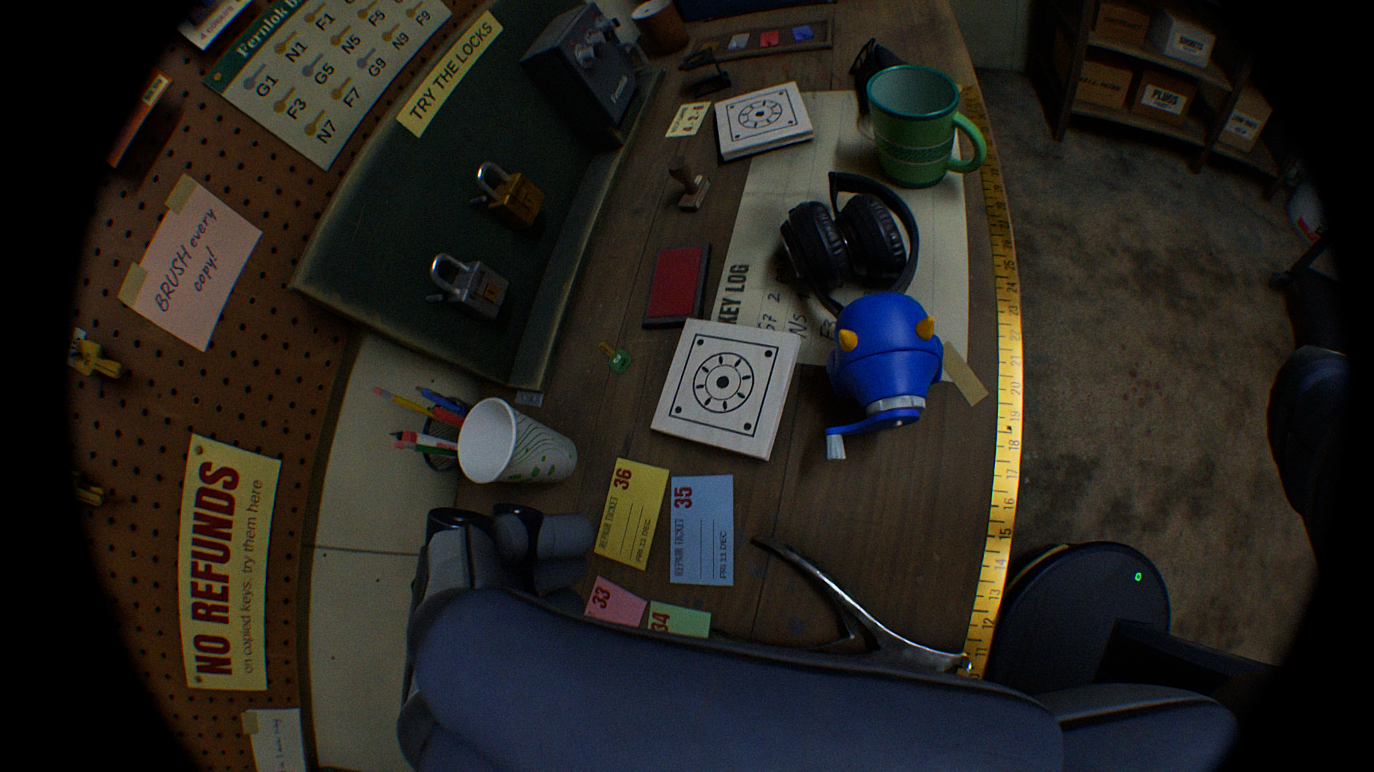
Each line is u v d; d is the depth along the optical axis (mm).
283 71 204
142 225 123
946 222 389
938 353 275
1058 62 1071
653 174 553
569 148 542
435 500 486
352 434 377
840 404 378
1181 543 745
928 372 271
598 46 449
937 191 402
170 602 145
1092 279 1081
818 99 498
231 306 227
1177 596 698
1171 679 349
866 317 276
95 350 88
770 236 455
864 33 518
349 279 302
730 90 562
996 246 362
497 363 486
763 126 482
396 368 426
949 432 336
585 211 550
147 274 139
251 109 190
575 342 506
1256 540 581
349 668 338
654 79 611
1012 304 342
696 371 411
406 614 430
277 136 227
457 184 394
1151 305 969
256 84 183
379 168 305
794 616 335
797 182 466
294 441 299
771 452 387
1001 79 1407
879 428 297
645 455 429
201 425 205
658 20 582
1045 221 1192
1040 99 1312
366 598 379
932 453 337
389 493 422
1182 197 963
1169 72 706
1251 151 662
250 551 241
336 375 355
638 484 420
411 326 373
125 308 122
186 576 168
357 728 322
